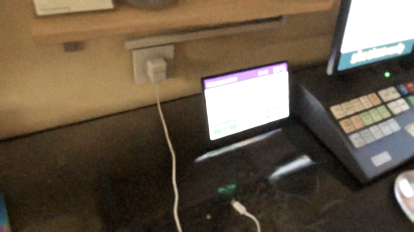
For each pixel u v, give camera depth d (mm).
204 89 547
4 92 487
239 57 700
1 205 452
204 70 675
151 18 381
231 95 578
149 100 659
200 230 470
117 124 608
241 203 514
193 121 643
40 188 484
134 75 581
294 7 478
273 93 628
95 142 568
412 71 765
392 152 602
